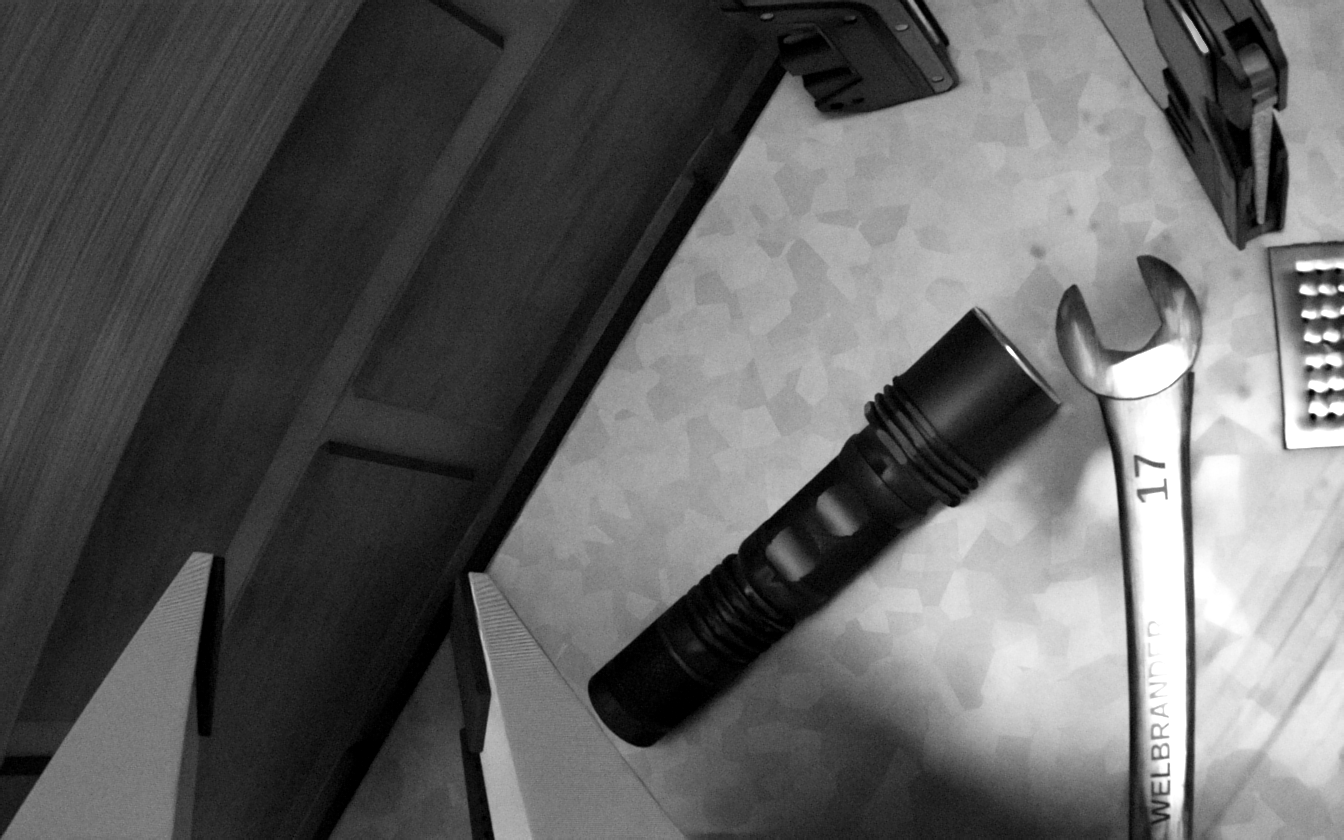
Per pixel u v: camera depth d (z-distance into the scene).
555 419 0.389
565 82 0.307
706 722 0.328
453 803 0.364
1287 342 0.257
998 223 0.311
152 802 0.121
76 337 0.200
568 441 0.365
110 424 0.217
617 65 0.319
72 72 0.172
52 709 0.280
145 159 0.193
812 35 0.302
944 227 0.318
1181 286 0.277
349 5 0.208
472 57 0.279
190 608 0.161
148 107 0.187
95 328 0.203
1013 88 0.314
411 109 0.273
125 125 0.185
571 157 0.326
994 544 0.298
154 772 0.126
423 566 0.377
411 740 0.376
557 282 0.351
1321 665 0.251
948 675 0.298
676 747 0.331
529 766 0.144
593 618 0.351
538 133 0.311
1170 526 0.270
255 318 0.271
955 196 0.318
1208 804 0.259
